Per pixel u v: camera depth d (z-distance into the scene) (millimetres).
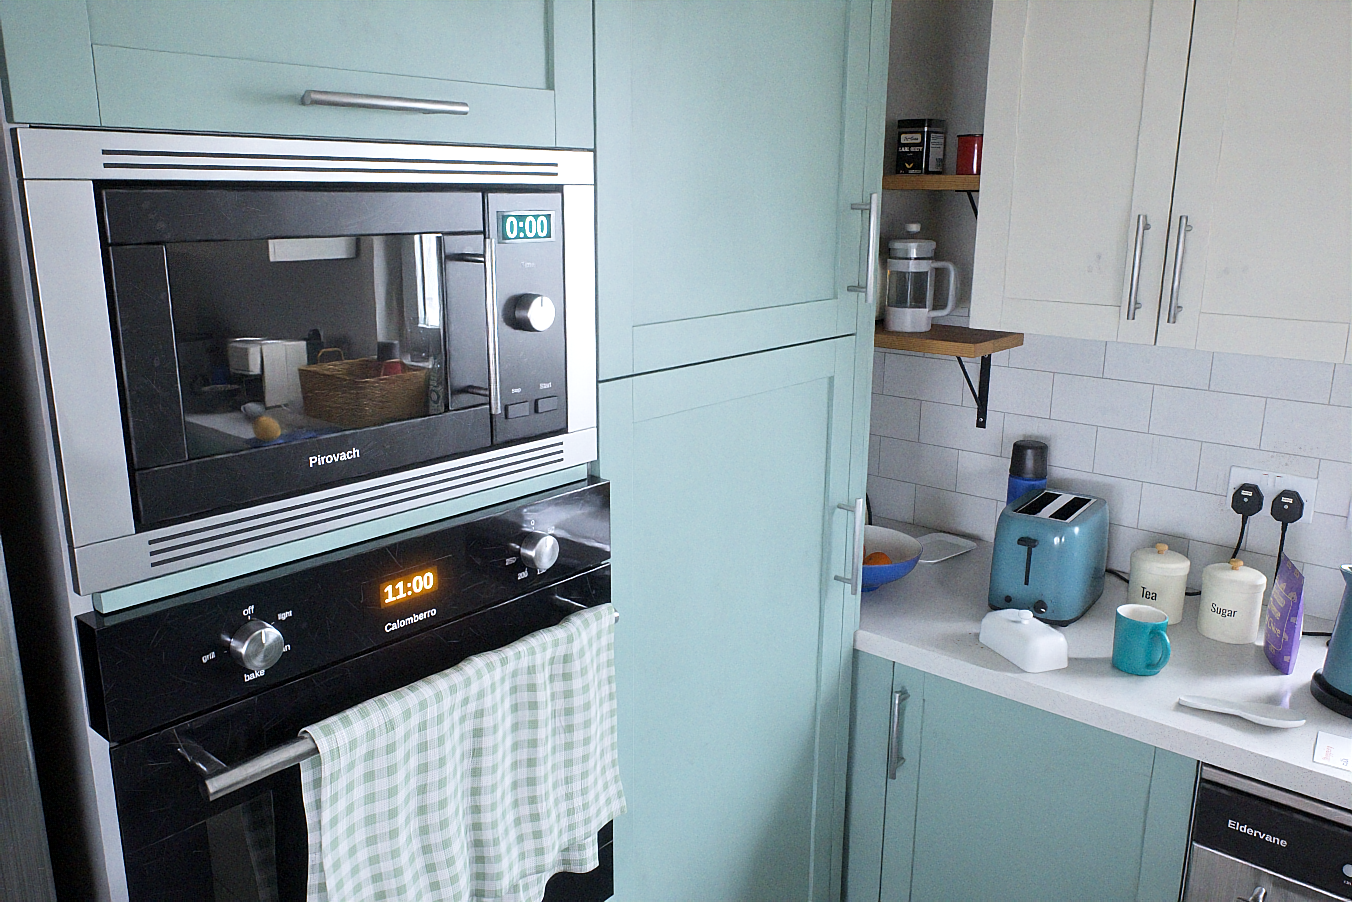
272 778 987
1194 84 1625
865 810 1975
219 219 883
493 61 1086
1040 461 2134
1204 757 1530
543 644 1145
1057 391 2198
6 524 933
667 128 1303
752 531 1589
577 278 1215
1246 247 1625
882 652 1863
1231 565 1874
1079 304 1798
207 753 923
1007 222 1854
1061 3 1738
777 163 1489
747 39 1394
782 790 1783
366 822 997
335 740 954
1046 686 1675
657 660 1460
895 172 2357
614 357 1284
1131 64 1685
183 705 908
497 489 1176
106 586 864
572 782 1211
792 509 1665
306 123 932
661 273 1337
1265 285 1617
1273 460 1956
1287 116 1559
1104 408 2141
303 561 996
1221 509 2030
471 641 1150
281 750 926
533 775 1161
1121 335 1762
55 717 940
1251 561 2012
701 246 1390
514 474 1189
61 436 819
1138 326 1742
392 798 1004
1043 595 1892
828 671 1823
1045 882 1765
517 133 1115
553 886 1321
